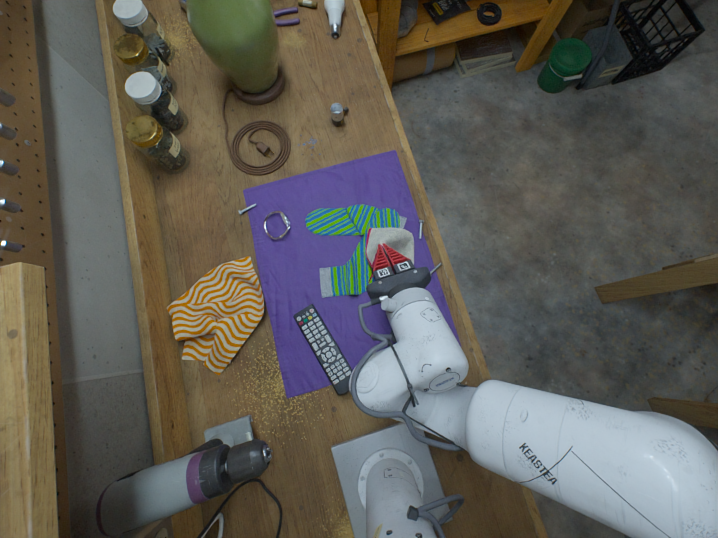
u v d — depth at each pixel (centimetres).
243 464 39.0
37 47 55.1
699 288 157.7
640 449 21.1
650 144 175.0
